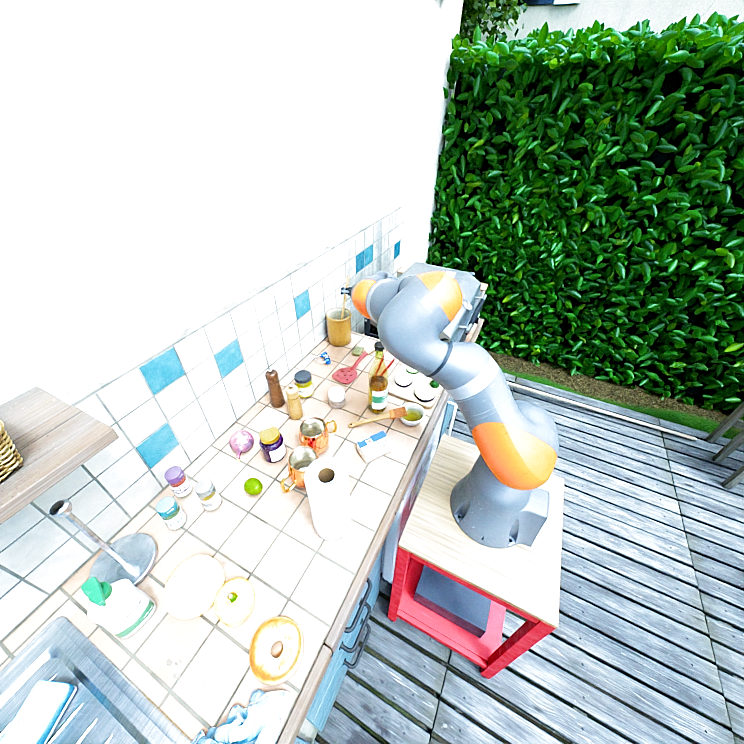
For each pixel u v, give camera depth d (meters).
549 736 1.199
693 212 1.911
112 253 0.704
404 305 0.716
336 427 1.107
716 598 1.552
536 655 1.374
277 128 1.002
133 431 0.834
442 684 1.305
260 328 1.150
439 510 1.068
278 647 0.697
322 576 0.801
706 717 1.248
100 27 0.586
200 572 0.709
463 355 0.745
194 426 1.009
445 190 2.543
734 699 1.277
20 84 0.522
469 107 2.134
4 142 0.525
